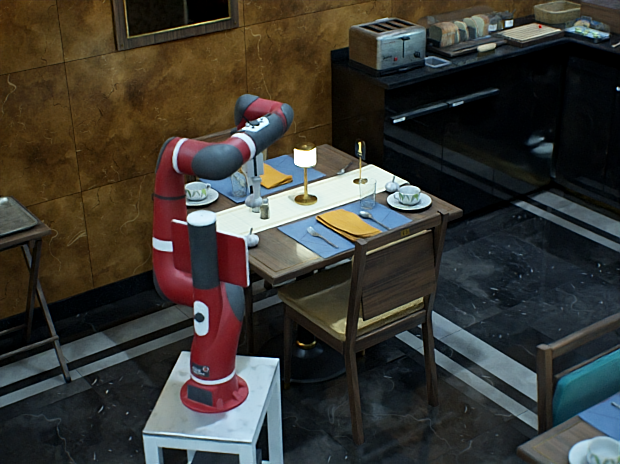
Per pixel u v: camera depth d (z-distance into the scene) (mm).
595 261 5131
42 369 4348
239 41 4750
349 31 4962
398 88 4876
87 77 4358
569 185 5783
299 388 4191
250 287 4243
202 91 4730
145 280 4911
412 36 4887
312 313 3830
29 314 4347
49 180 4429
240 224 3888
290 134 5134
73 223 4577
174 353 4441
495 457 3777
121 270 4824
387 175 4278
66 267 4639
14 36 4103
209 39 4650
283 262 3608
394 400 4106
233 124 4903
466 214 5590
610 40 5371
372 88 4898
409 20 5330
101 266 4749
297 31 4927
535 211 5666
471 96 5172
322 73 5114
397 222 3877
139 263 4871
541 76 5466
